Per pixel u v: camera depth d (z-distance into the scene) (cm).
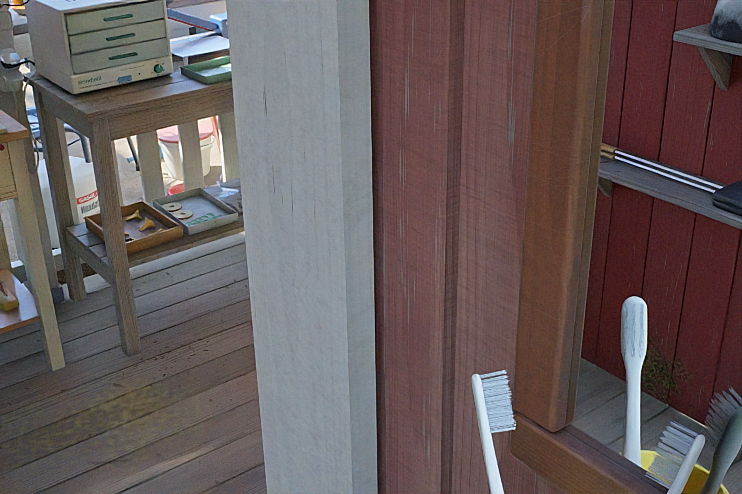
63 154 290.3
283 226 62.1
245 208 65.8
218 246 336.2
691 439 37.5
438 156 49.9
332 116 53.7
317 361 63.8
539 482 53.0
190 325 287.5
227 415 246.1
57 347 264.1
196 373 263.9
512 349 51.5
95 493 219.4
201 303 299.5
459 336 55.1
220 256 329.0
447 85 48.0
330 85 52.9
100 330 286.2
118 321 269.6
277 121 58.8
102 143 243.9
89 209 329.8
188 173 320.6
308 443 68.6
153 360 270.3
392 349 61.4
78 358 271.8
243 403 251.0
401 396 59.9
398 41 49.8
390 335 61.1
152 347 276.5
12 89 262.3
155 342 279.0
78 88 247.9
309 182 57.8
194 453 232.3
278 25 55.5
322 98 54.0
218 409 248.6
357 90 53.2
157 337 281.5
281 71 56.7
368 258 58.3
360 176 55.6
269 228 63.8
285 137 58.6
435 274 53.2
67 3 245.0
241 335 281.8
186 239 280.3
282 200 61.2
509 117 46.5
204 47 279.5
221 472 225.7
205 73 265.2
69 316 293.5
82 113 238.5
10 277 279.6
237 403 250.8
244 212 66.1
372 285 59.4
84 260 282.8
